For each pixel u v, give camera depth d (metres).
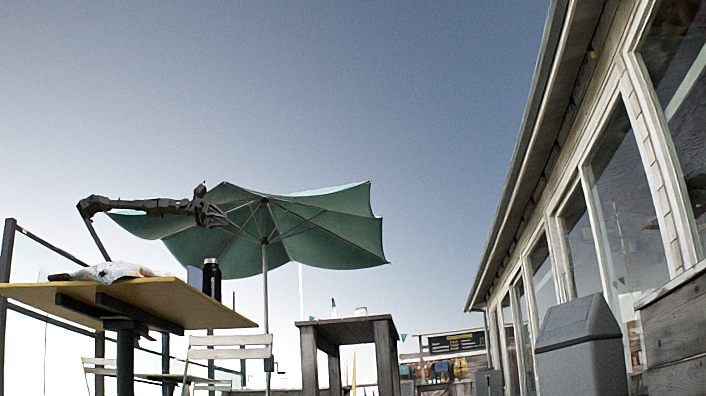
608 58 2.868
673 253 2.284
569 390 2.271
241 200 5.467
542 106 3.394
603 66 2.973
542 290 9.853
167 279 1.250
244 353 2.358
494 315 9.666
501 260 7.509
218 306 1.522
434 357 13.911
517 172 4.377
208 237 5.815
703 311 0.979
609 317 2.414
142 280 1.258
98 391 4.505
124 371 1.497
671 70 3.664
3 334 3.295
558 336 2.410
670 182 2.296
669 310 1.164
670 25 2.465
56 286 1.288
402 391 8.272
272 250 6.312
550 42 2.793
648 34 2.552
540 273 9.472
